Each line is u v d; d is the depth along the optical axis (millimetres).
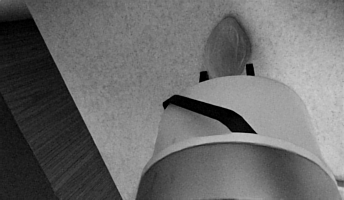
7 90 399
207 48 202
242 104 124
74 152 475
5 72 404
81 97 253
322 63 188
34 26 475
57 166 437
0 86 391
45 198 404
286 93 133
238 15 193
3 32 419
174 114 139
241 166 87
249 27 194
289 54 192
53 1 231
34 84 442
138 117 242
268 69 199
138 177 263
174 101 138
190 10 202
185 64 215
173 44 213
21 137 398
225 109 106
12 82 409
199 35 205
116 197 535
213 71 204
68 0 227
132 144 253
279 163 89
